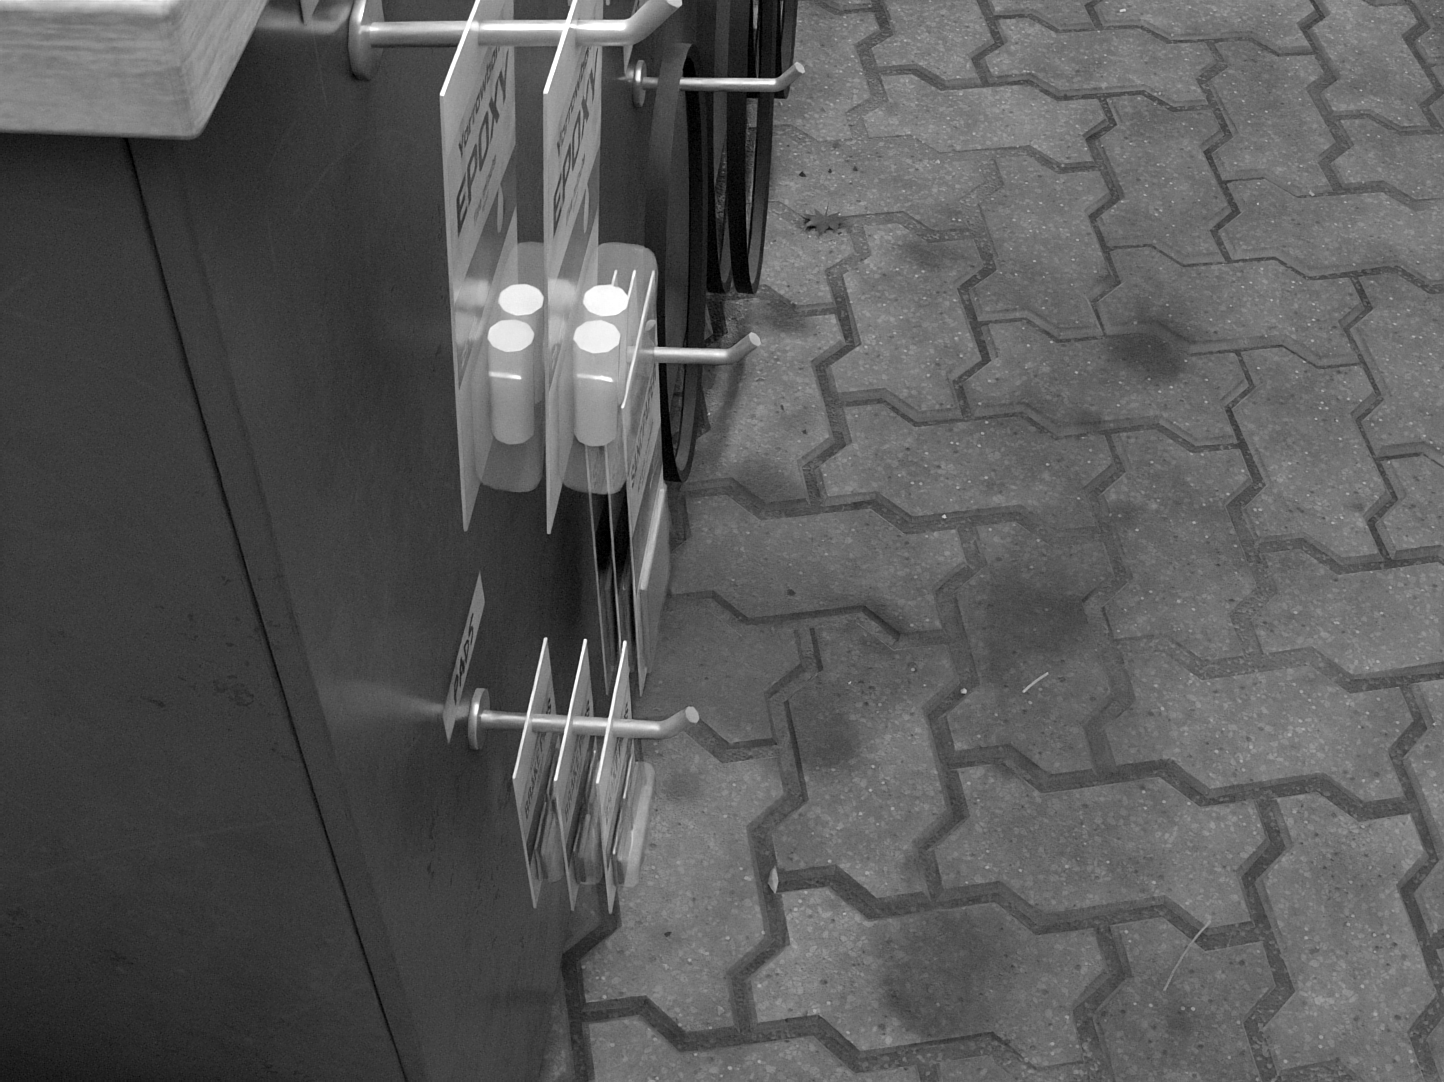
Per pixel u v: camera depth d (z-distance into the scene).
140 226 0.470
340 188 0.588
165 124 0.425
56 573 0.586
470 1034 0.918
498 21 0.582
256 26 0.497
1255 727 1.391
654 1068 1.227
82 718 0.647
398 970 0.760
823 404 1.603
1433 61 1.915
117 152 0.453
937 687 1.417
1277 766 1.369
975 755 1.383
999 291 1.683
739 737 1.390
